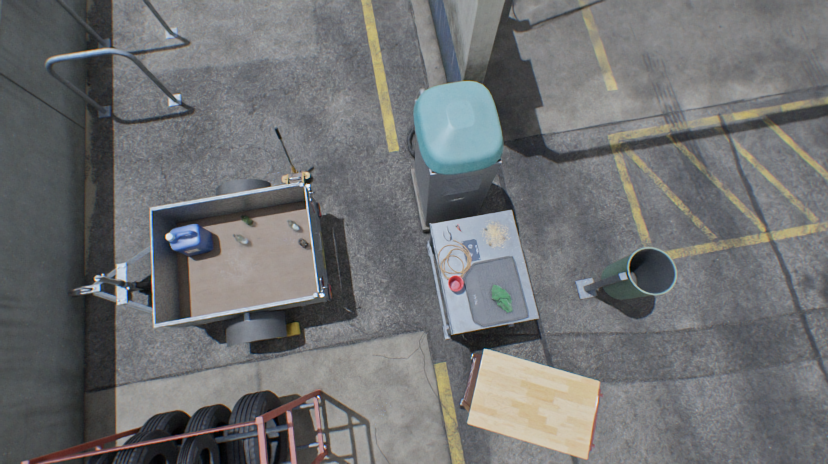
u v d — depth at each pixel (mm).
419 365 3659
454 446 3498
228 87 4351
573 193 4026
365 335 3728
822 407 3538
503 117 4227
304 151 4166
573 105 4250
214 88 4350
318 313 3780
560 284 3817
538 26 4482
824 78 4290
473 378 3316
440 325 3741
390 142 4174
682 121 4195
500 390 2770
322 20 4536
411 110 4261
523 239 3922
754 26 4449
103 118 4282
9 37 3520
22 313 3191
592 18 4498
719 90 4271
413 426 3541
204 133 4227
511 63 4377
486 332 3722
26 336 3191
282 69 4395
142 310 3535
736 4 4519
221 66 4413
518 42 4437
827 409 3534
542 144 4153
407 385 3620
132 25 4550
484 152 2582
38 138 3634
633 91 4280
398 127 4217
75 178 3985
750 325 3707
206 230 3560
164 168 4140
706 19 4478
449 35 3813
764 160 4084
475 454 3485
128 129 4248
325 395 3609
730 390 3581
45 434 3204
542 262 3868
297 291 3521
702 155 4100
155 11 4205
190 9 4591
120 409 3602
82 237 3941
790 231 3905
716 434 3499
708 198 3997
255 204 3598
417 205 4001
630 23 4477
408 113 4253
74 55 3531
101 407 3607
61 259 3650
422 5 4565
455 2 3368
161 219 3463
